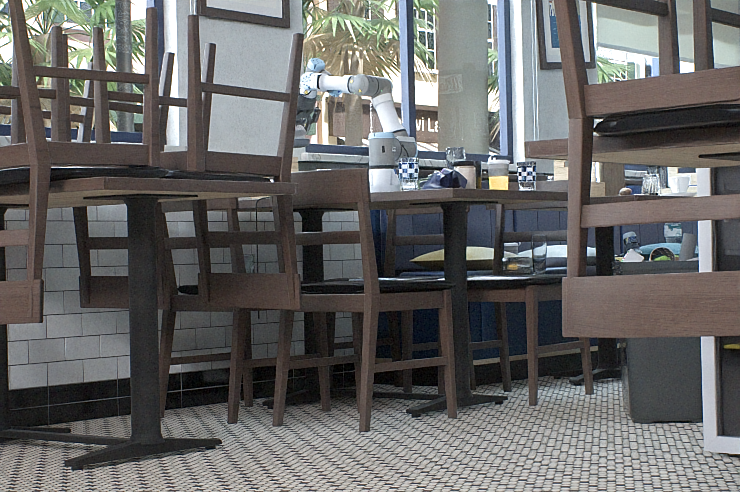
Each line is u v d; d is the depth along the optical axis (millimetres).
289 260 4569
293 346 6217
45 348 5247
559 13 2784
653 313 2634
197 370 5800
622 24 8281
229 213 5173
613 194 6517
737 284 2562
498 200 5373
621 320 2676
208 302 4811
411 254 6729
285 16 6192
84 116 5133
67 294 5326
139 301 4252
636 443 4367
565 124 7850
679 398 4835
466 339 5405
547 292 5629
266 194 4407
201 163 4266
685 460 3991
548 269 6733
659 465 3911
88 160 3977
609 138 2873
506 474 3817
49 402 5255
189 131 4261
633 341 4851
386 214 6430
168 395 5681
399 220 6672
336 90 5701
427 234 6824
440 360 5112
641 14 8444
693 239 5118
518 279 5529
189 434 4865
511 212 7343
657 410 4841
